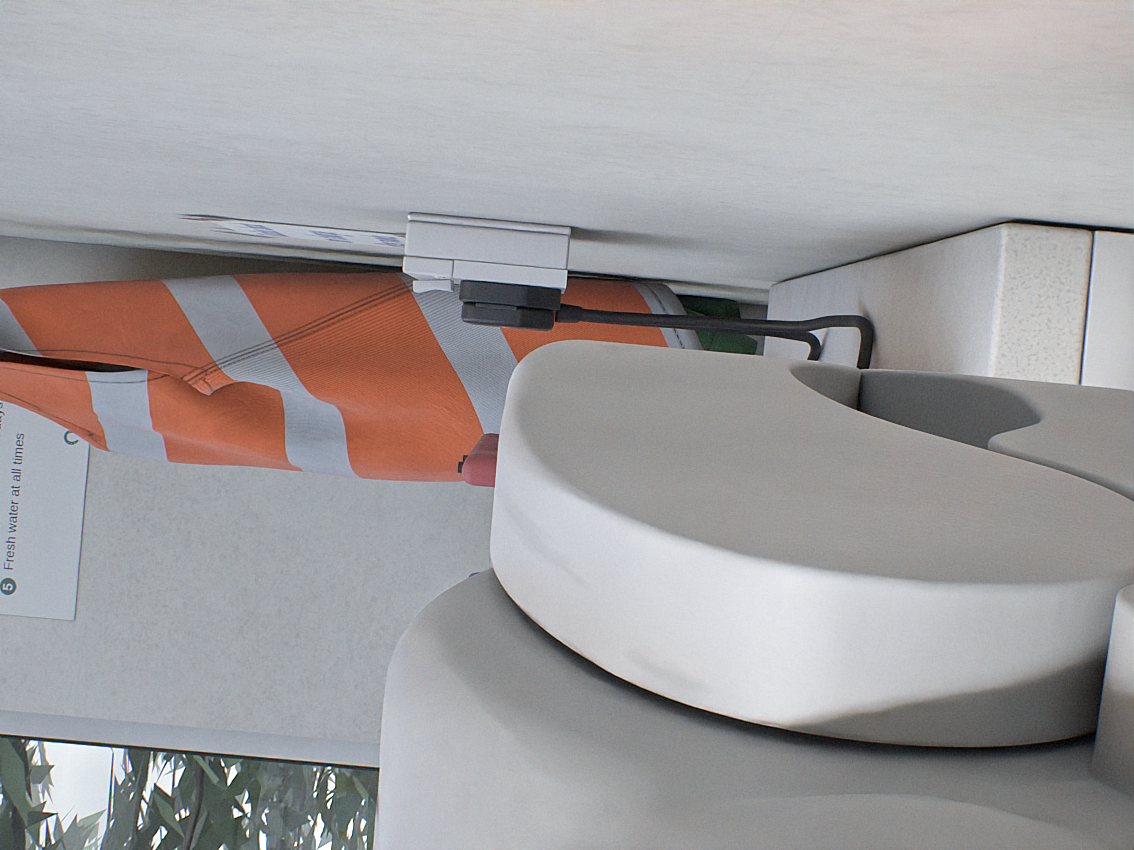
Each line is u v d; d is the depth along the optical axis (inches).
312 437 75.63
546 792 5.56
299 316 75.51
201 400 75.50
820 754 5.74
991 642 5.72
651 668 5.96
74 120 32.19
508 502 6.70
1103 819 5.50
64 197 56.36
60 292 76.22
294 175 39.88
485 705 5.92
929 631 5.69
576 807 5.47
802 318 59.97
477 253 48.28
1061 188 28.77
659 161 30.18
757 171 30.35
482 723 5.86
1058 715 5.86
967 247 36.98
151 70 24.50
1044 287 34.32
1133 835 5.45
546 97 23.63
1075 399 8.09
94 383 75.70
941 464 6.90
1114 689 5.69
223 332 75.36
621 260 64.03
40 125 33.69
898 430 7.30
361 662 98.72
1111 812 5.55
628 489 6.28
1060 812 5.51
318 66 22.68
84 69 25.04
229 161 37.79
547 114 25.36
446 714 5.96
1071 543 6.14
